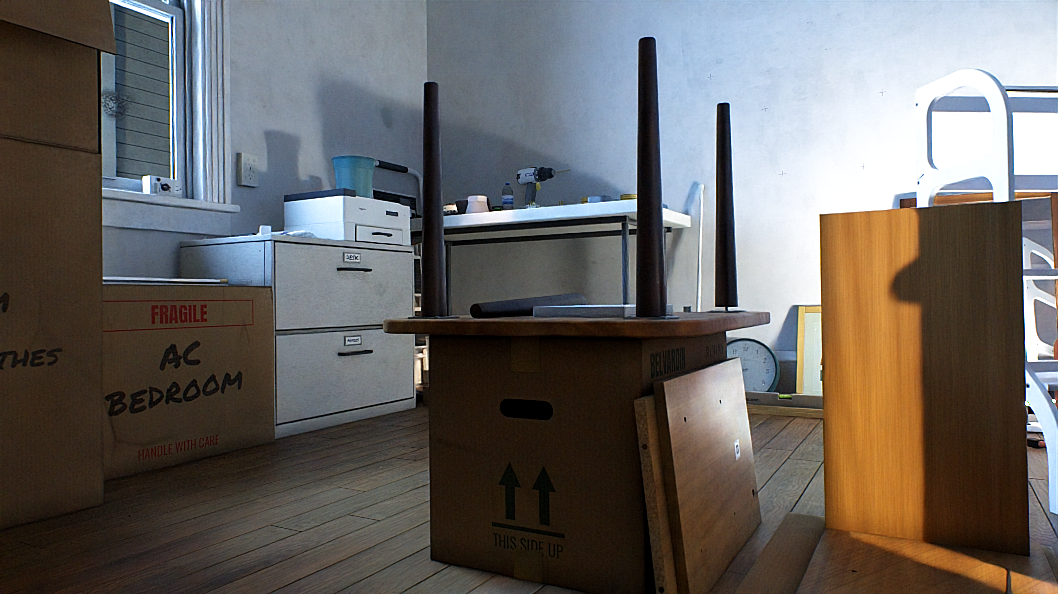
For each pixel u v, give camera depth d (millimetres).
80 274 1428
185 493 1539
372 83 3218
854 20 2599
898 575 985
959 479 1095
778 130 2729
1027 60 2341
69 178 1413
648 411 914
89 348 1441
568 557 999
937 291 1110
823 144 2649
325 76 2968
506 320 997
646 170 954
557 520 1008
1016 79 2356
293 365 2198
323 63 2959
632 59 3027
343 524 1308
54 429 1381
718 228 1316
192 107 2485
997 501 1071
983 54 2401
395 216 2668
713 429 1099
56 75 1396
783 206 2719
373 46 3229
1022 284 1056
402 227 2702
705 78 2870
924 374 1119
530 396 1031
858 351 1165
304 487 1574
